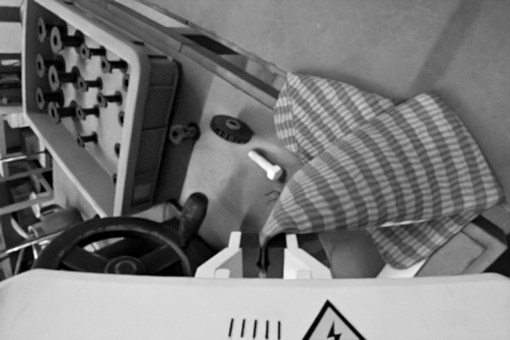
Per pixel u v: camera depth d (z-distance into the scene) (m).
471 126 0.185
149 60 0.283
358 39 0.214
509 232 0.754
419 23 0.187
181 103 0.346
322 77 0.238
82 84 0.409
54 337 0.078
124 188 0.349
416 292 0.095
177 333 0.082
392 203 0.169
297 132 0.249
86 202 0.592
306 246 0.173
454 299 0.091
